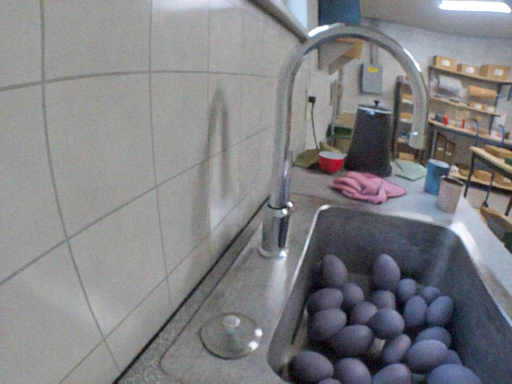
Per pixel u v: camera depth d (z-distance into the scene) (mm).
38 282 150
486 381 275
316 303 513
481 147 3650
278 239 434
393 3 2687
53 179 157
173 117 272
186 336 296
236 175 461
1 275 123
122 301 239
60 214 166
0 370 121
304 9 870
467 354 327
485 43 3044
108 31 168
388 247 612
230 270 414
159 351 276
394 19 3403
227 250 502
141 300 268
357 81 4264
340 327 457
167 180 283
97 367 206
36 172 143
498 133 3422
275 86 592
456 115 3694
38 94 131
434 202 666
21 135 127
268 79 538
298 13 885
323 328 453
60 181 163
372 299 521
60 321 169
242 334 294
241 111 435
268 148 614
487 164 1760
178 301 342
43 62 127
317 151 1060
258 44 454
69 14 131
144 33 204
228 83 374
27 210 140
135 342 263
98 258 206
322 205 634
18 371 131
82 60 156
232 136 419
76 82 157
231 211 466
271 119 601
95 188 194
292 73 347
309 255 547
